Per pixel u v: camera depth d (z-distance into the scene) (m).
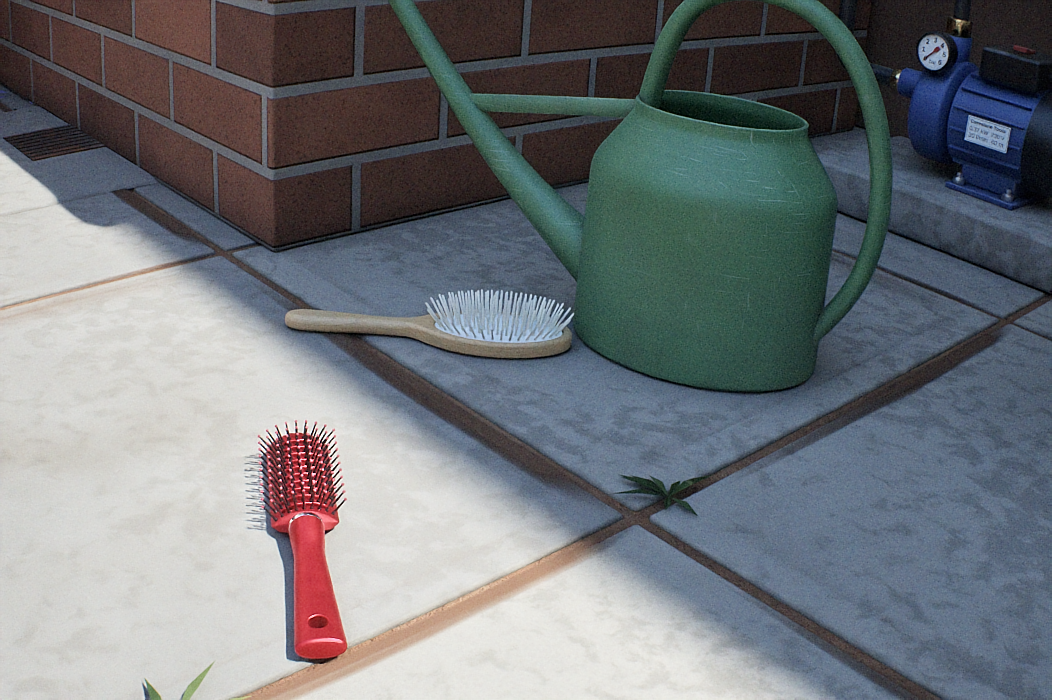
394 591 0.676
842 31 0.844
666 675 0.623
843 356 1.023
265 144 1.118
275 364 0.935
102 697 0.566
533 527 0.749
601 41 1.366
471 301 1.078
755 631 0.662
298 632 0.614
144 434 0.817
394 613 0.657
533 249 1.215
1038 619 0.676
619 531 0.756
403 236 1.226
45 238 1.167
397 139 1.213
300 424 0.849
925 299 1.168
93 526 0.706
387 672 0.611
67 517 0.712
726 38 1.526
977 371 1.013
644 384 0.946
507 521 0.753
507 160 1.031
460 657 0.627
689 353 0.932
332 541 0.718
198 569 0.678
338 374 0.927
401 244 1.204
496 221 1.288
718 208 0.878
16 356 0.914
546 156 1.376
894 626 0.668
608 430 0.873
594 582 0.699
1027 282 1.228
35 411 0.833
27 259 1.110
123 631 0.617
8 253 1.123
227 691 0.583
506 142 1.036
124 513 0.724
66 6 1.488
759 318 0.911
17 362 0.904
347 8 1.105
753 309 0.907
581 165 1.424
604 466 0.824
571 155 1.405
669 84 1.481
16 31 1.699
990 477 0.838
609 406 0.908
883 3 1.767
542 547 0.729
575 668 0.625
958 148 1.329
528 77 1.308
